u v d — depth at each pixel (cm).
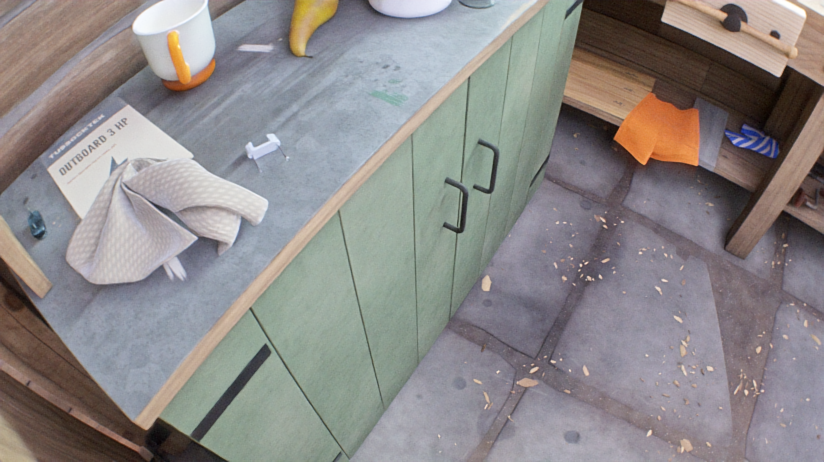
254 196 43.9
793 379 118.6
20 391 52.8
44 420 51.5
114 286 41.5
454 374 124.7
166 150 51.3
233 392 49.1
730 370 122.5
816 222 125.1
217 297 41.0
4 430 35.0
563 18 93.4
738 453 108.0
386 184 59.8
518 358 127.2
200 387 43.6
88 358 37.1
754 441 109.1
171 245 42.7
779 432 109.6
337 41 63.6
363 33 64.7
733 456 107.7
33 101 50.8
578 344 128.8
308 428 73.5
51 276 42.0
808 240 148.5
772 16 77.6
